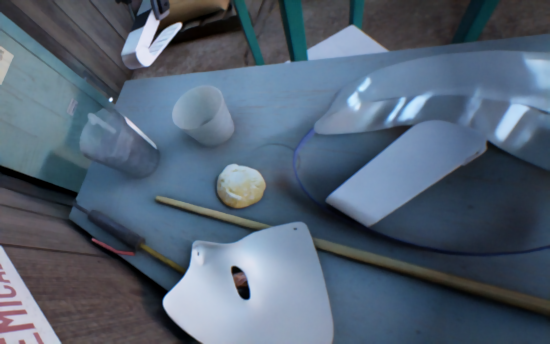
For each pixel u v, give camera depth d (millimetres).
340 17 994
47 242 396
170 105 472
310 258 255
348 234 247
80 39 1542
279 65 349
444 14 787
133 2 350
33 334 155
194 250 332
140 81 561
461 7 765
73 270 330
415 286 209
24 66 861
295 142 305
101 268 385
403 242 212
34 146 960
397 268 213
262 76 361
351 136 269
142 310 296
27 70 871
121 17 1698
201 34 1464
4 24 789
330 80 299
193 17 1402
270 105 340
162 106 487
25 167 958
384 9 901
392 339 209
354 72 285
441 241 207
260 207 310
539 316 169
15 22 1278
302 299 246
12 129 888
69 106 1015
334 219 258
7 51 813
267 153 324
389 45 859
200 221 359
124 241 422
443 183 215
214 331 255
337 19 1000
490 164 201
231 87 392
